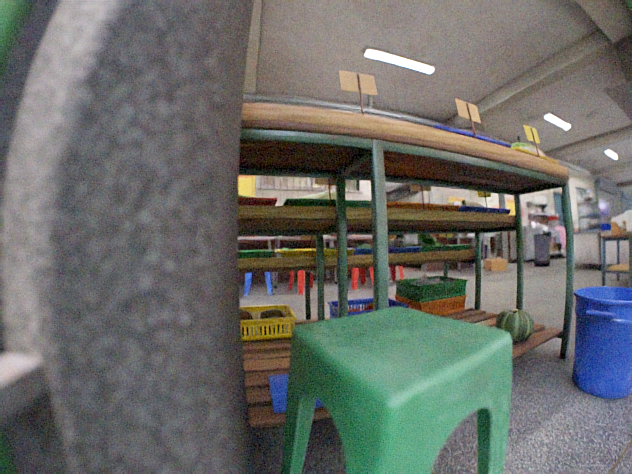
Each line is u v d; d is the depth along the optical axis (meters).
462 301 1.462
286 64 3.380
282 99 3.814
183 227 0.166
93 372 0.123
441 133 0.685
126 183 0.140
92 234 0.130
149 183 0.148
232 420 0.203
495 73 3.214
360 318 0.472
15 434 0.096
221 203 0.220
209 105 0.187
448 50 2.900
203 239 0.183
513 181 0.994
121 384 0.128
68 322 0.122
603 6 1.264
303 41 2.905
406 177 0.996
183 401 0.150
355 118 0.614
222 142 0.217
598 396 0.535
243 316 1.225
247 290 2.897
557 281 2.590
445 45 2.810
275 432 0.665
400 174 0.960
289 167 0.862
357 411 0.239
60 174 0.125
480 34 2.483
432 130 0.677
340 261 0.886
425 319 0.437
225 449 0.177
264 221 0.859
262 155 0.732
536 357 0.938
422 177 0.998
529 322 0.870
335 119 0.599
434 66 3.278
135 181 0.142
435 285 1.394
